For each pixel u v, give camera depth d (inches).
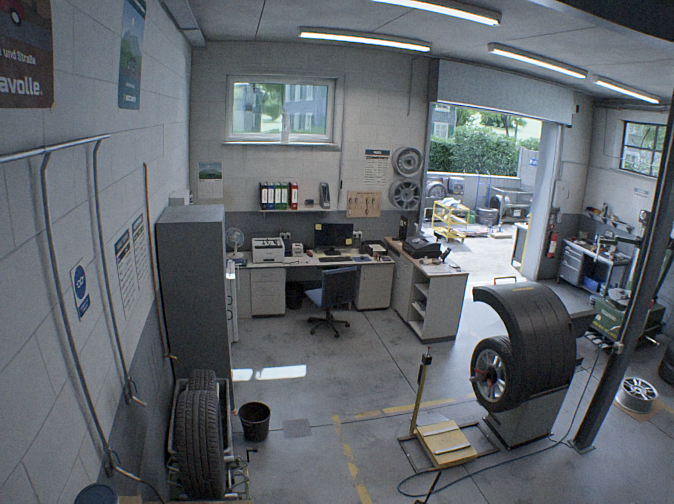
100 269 62.19
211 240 115.24
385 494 103.99
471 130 650.64
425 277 197.57
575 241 253.70
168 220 112.69
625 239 191.73
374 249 222.37
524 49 147.13
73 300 49.04
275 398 146.09
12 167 32.24
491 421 132.76
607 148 235.94
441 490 104.80
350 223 217.11
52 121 40.86
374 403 146.52
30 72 33.95
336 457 118.76
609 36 100.04
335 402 146.21
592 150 250.69
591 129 248.11
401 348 185.49
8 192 31.70
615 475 102.13
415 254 196.55
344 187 219.25
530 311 94.81
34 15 33.69
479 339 194.59
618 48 110.13
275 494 101.94
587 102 240.50
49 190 41.60
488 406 115.43
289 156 206.91
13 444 29.44
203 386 103.51
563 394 118.95
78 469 41.42
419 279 197.07
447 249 193.34
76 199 51.17
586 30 99.99
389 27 144.90
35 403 34.10
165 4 101.08
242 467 83.77
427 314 184.13
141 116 90.07
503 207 431.23
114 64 63.57
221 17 132.20
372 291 216.41
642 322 99.32
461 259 312.50
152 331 101.56
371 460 117.93
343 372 165.39
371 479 109.92
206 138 193.67
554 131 242.16
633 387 137.62
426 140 219.56
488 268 295.54
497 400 111.76
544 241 262.85
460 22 123.57
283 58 190.00
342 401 146.98
